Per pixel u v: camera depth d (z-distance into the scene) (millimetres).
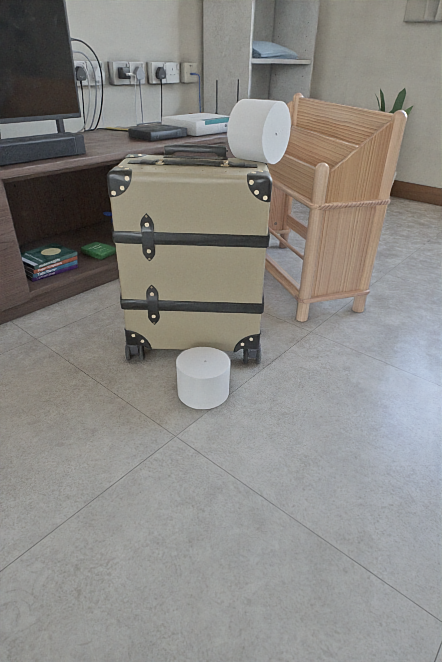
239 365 1224
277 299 1564
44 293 1449
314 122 1578
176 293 1083
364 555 764
